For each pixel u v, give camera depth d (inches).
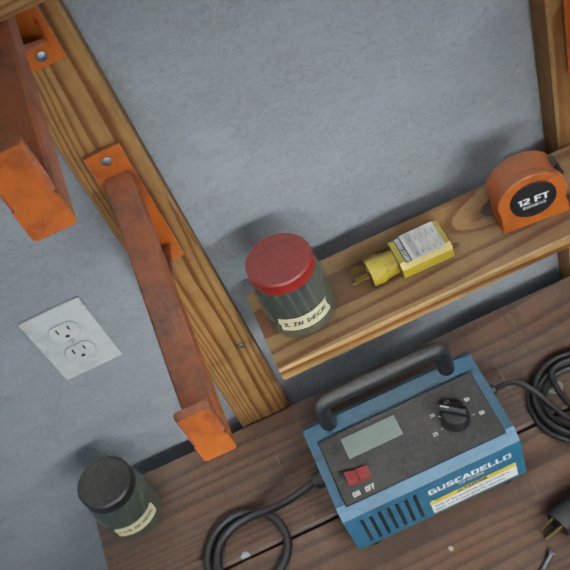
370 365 51.68
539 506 42.58
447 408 40.42
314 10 34.79
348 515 40.46
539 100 41.78
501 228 40.17
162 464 51.80
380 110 39.19
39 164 19.08
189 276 40.08
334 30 35.69
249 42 34.84
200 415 26.51
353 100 38.35
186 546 45.99
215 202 39.76
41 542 53.27
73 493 50.99
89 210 37.87
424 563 42.49
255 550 44.99
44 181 19.25
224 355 44.51
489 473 41.70
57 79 31.57
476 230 40.59
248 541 45.30
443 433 40.92
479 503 43.38
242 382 46.41
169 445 50.78
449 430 40.87
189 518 46.80
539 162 38.28
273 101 37.07
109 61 33.51
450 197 44.31
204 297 41.29
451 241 40.61
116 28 32.70
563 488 42.75
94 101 32.62
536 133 43.18
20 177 19.00
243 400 47.47
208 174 38.58
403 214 44.07
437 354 41.15
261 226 41.62
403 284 40.01
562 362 45.70
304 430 42.93
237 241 41.78
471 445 40.27
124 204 33.82
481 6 37.15
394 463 40.73
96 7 31.92
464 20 37.35
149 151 36.81
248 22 34.24
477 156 42.98
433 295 39.31
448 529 43.08
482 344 47.97
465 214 41.23
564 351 46.56
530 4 37.58
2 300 39.70
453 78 39.27
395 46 37.14
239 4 33.61
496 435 40.23
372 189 42.26
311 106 37.86
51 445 47.51
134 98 34.91
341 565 43.44
